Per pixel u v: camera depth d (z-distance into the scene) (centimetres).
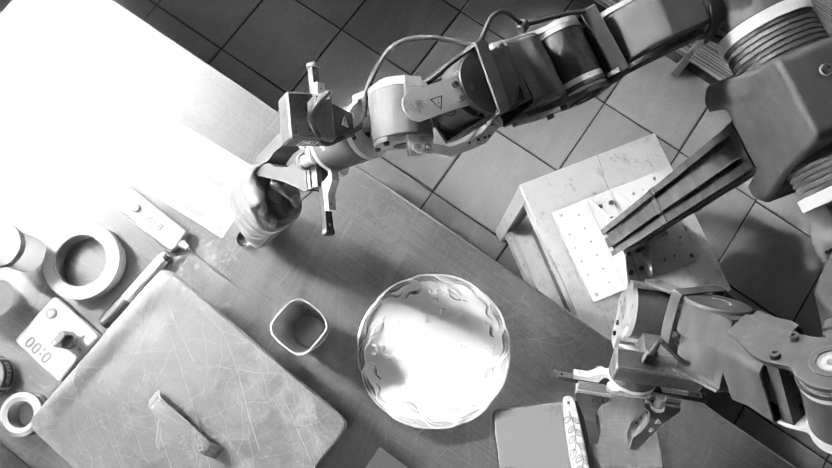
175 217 100.7
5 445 93.5
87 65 105.9
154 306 89.5
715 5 69.8
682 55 187.1
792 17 67.8
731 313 63.0
